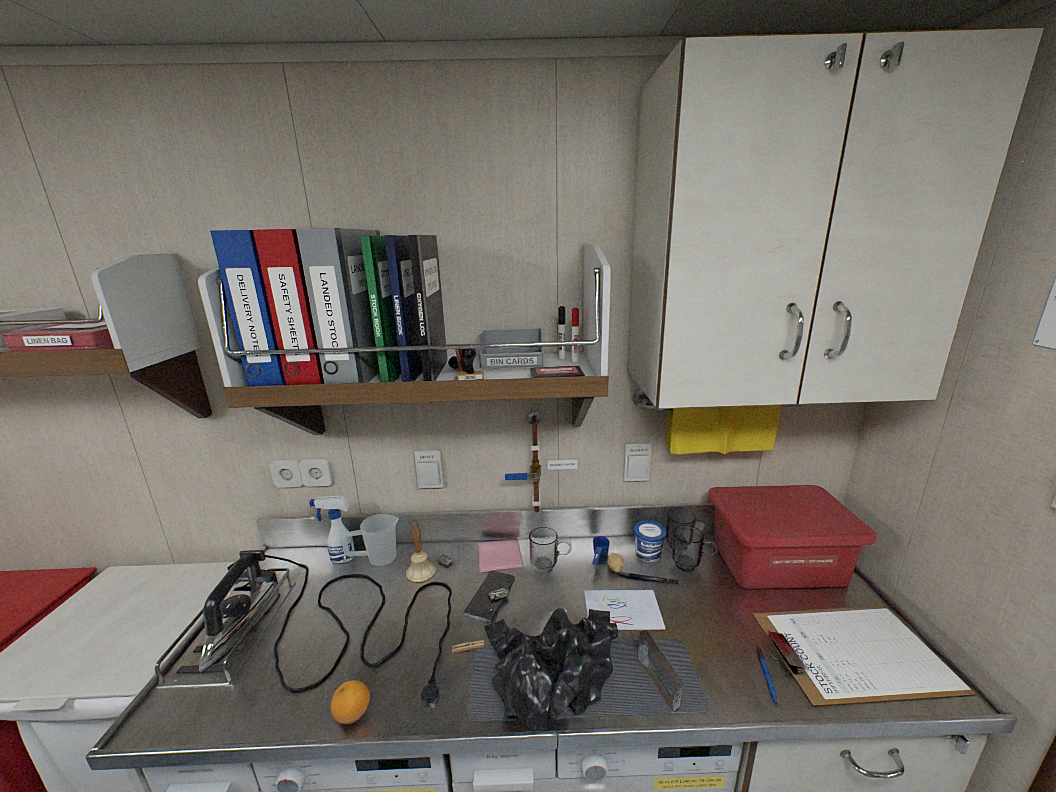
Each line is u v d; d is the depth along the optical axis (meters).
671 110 0.831
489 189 1.101
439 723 0.877
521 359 1.090
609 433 1.320
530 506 1.395
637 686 0.936
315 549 1.383
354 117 1.045
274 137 1.055
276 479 1.332
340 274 0.874
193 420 1.278
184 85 1.018
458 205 1.111
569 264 1.162
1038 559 0.882
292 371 0.935
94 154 1.058
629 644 1.032
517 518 1.380
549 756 0.930
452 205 1.111
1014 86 0.794
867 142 0.817
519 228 1.131
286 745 0.835
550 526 1.392
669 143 0.847
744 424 1.233
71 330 1.001
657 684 0.938
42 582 1.321
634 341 1.161
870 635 1.040
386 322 0.960
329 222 1.117
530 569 1.276
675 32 0.989
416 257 0.882
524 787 0.920
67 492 1.342
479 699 0.918
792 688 0.928
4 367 0.975
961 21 0.981
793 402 0.978
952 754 0.921
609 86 1.037
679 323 0.916
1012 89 0.795
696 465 1.361
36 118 1.033
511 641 1.010
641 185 1.050
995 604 0.965
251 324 0.901
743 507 1.246
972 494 1.006
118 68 1.005
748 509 1.237
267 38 0.970
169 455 1.311
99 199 1.089
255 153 1.065
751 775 0.931
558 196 1.110
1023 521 0.906
